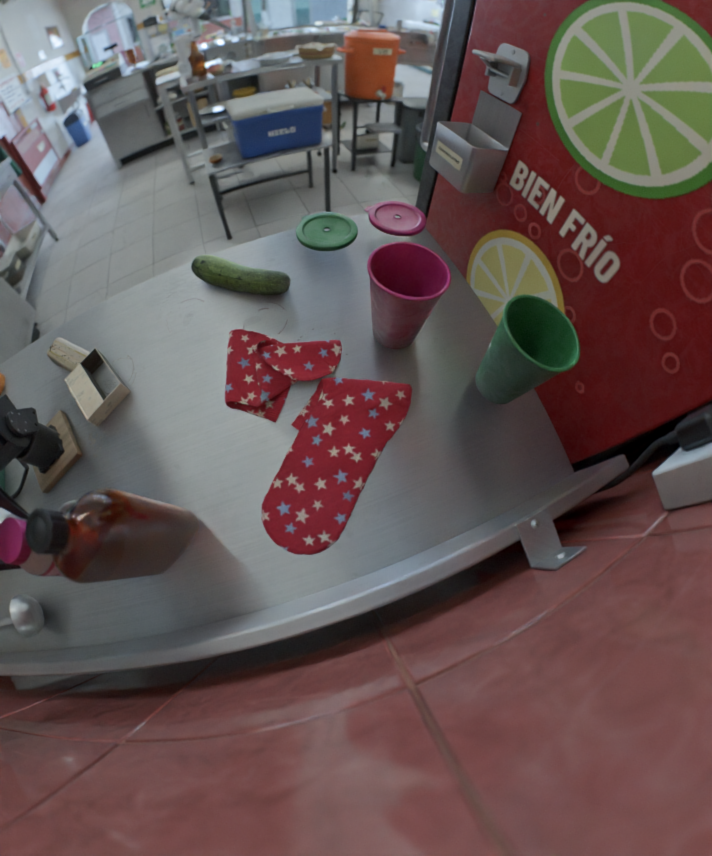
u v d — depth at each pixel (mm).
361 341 442
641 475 328
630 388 326
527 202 363
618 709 60
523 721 83
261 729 144
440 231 607
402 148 1831
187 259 1609
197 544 359
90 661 222
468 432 403
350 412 403
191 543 359
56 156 2126
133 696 223
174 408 411
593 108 180
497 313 553
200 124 1232
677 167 139
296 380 418
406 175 1890
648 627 89
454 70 311
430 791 66
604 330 338
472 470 388
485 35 213
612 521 248
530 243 399
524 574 254
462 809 53
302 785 85
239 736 136
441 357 436
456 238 568
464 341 445
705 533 115
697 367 218
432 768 78
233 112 989
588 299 344
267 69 1033
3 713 142
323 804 72
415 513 373
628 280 271
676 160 135
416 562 302
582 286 345
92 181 2096
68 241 1772
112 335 452
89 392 388
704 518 129
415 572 261
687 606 80
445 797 61
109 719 167
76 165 2330
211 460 390
